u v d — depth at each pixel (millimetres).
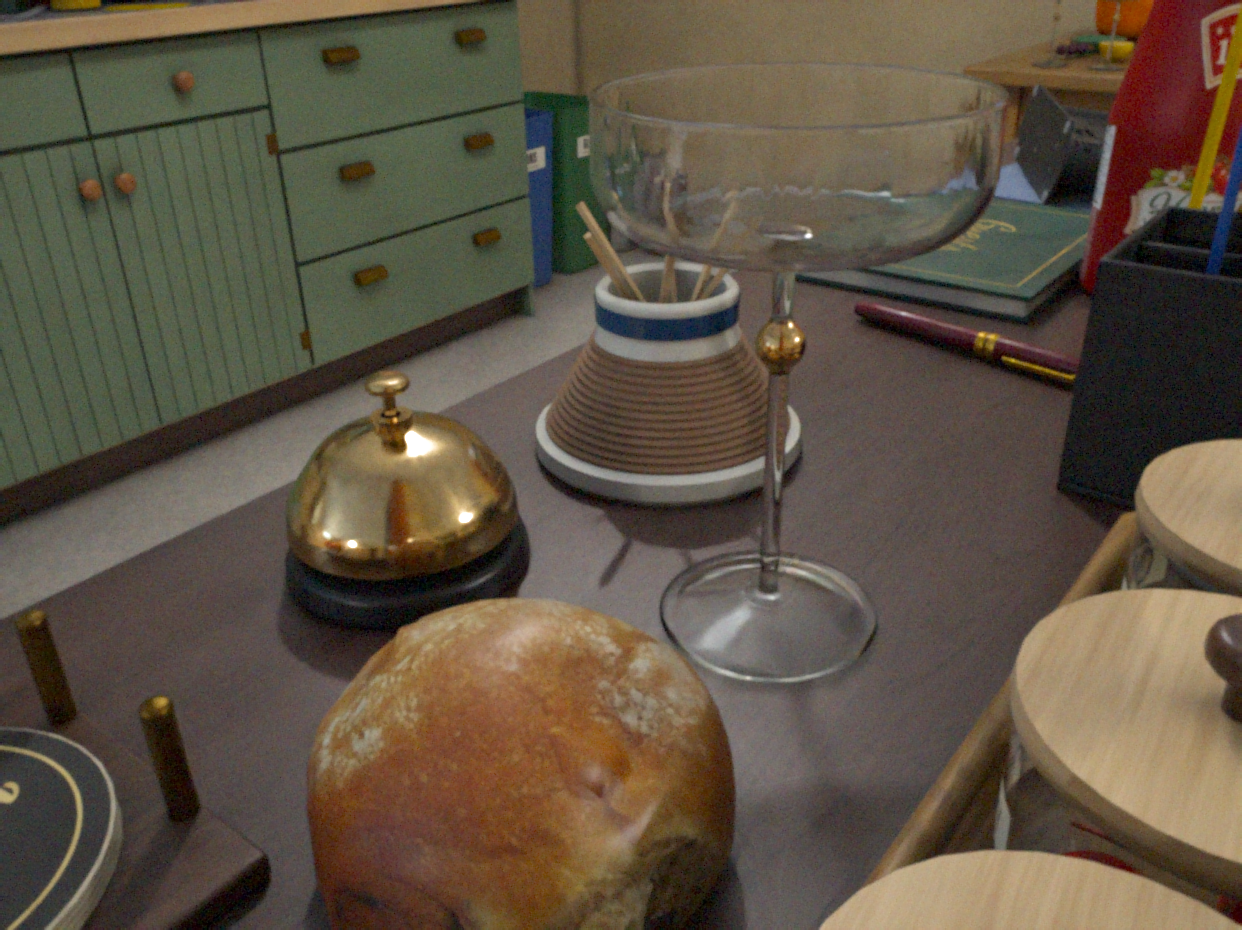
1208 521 262
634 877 216
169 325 2222
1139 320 376
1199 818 178
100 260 2070
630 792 222
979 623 343
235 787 286
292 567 361
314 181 2408
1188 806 180
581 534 397
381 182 2559
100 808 259
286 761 295
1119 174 576
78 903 236
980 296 594
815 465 441
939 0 3023
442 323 2956
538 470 443
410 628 252
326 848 224
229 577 377
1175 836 175
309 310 2493
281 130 2307
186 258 2212
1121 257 390
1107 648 219
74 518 2156
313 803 232
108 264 2085
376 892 214
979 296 594
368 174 2488
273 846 268
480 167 2802
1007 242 665
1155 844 177
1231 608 230
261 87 2242
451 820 210
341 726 241
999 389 505
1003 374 520
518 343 2963
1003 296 583
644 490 410
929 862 171
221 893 247
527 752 216
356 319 2611
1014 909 163
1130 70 567
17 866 243
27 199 1934
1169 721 199
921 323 558
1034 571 369
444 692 226
